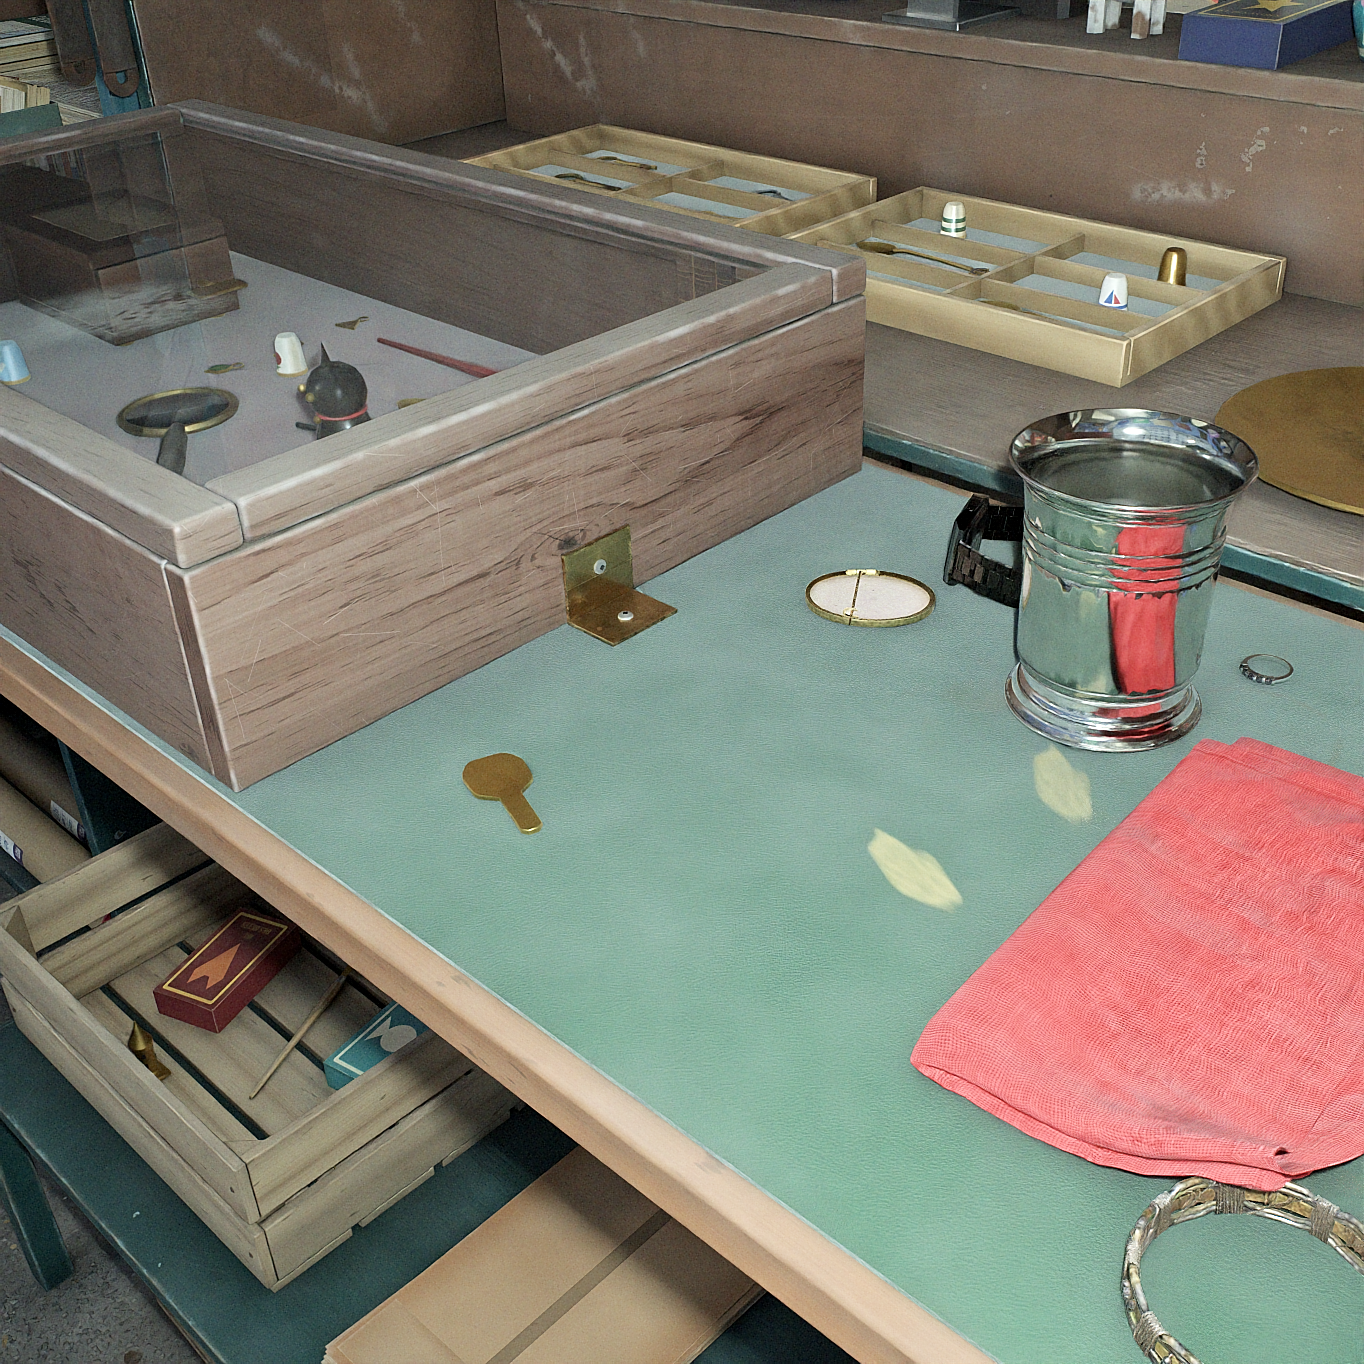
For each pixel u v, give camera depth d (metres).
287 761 0.609
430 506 0.615
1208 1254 0.408
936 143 1.126
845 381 0.783
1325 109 0.927
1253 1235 0.413
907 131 1.139
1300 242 0.970
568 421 0.654
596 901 0.536
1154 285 0.962
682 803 0.582
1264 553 0.704
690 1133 0.449
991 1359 0.387
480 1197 1.160
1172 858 0.527
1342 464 0.769
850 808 0.576
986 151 1.100
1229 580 0.714
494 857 0.559
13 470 0.628
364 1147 1.194
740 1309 1.064
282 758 0.606
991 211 1.092
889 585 0.712
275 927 1.374
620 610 0.702
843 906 0.530
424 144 1.403
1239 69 0.947
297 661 0.595
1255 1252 0.408
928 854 0.551
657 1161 0.444
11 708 2.139
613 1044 0.479
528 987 0.502
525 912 0.533
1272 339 0.921
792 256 0.765
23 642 0.701
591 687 0.652
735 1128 0.450
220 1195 1.074
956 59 1.086
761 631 0.686
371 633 0.616
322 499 0.577
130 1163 1.199
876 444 0.841
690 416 0.708
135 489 0.562
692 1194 0.436
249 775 0.597
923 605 0.695
